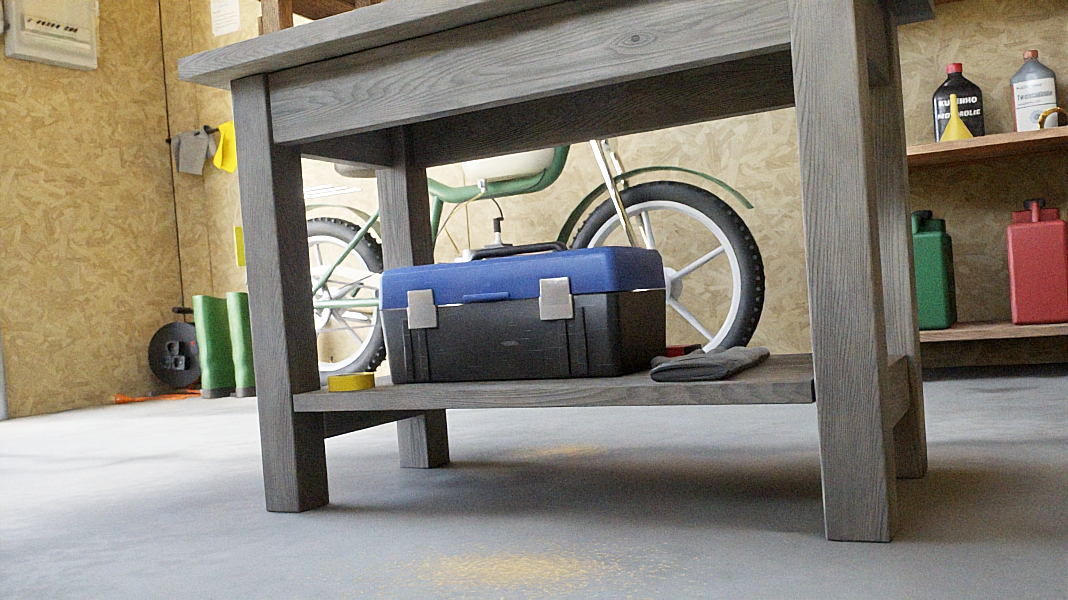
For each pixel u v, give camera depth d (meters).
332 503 1.302
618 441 1.654
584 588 0.834
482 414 2.224
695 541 0.961
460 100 1.109
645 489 1.233
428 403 1.145
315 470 1.283
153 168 3.751
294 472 1.252
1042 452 1.266
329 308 2.835
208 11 3.692
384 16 1.089
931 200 2.496
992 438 1.405
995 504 1.012
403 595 0.855
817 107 0.910
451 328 1.232
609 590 0.823
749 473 1.288
